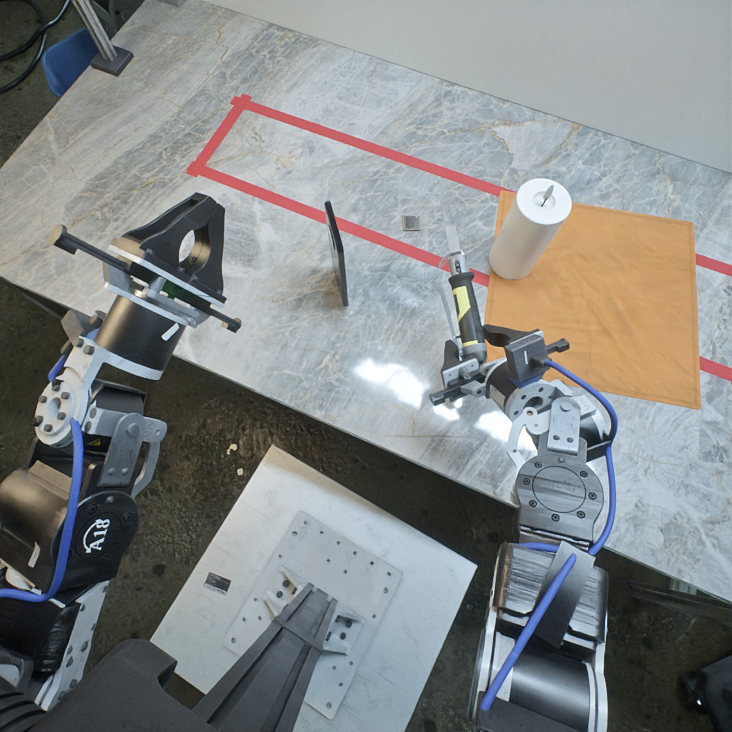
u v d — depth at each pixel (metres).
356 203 0.798
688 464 0.654
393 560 0.824
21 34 1.911
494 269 0.747
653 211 0.793
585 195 0.803
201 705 0.273
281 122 0.856
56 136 0.844
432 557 0.825
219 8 0.954
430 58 0.863
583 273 0.752
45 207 0.794
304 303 0.735
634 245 0.769
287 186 0.809
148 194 0.803
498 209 0.793
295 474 0.872
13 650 0.316
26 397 1.408
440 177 0.816
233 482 1.327
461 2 0.755
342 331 0.720
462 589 0.808
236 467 1.341
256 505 0.854
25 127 1.752
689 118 0.766
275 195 0.803
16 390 1.416
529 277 0.750
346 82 0.888
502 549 0.353
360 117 0.860
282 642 0.449
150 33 0.930
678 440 0.665
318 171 0.820
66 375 0.342
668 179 0.815
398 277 0.751
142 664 0.219
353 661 0.764
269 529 0.840
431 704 1.152
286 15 0.909
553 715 0.288
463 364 0.524
